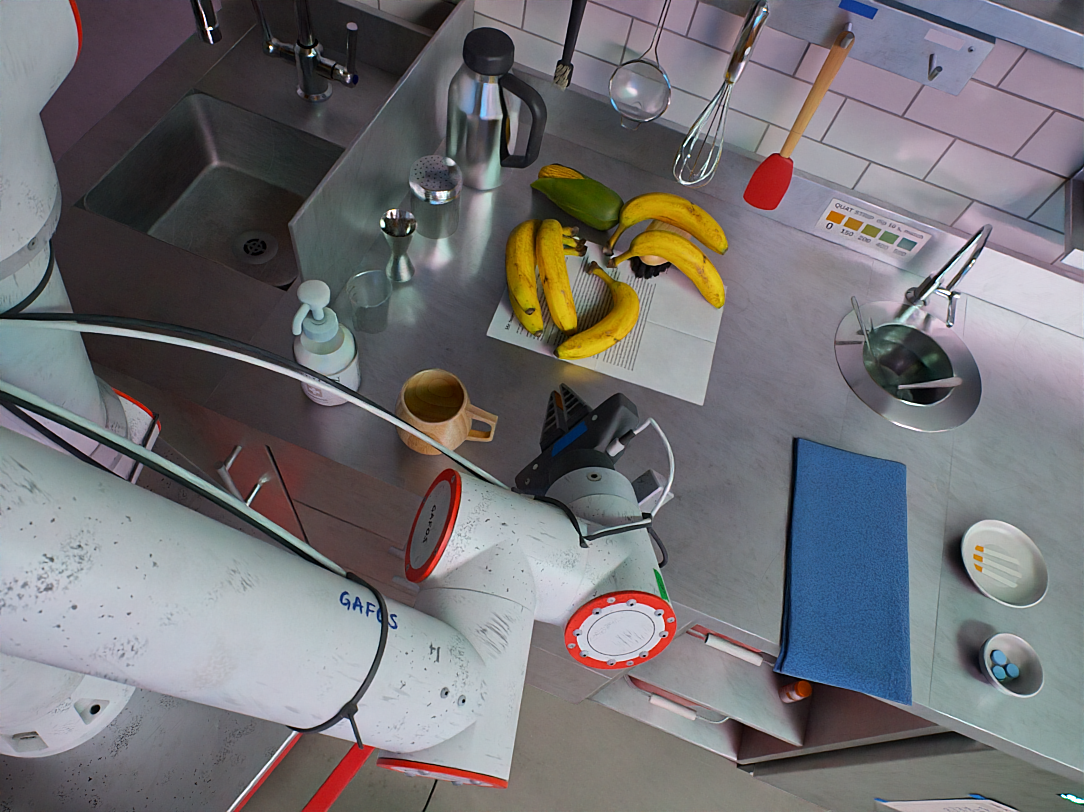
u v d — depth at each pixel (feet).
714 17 3.105
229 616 1.029
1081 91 2.845
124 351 2.889
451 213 3.277
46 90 1.011
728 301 3.463
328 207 2.733
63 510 0.887
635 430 2.089
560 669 4.348
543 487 2.180
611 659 1.740
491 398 3.029
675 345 3.292
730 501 2.964
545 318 3.258
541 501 1.761
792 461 3.096
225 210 3.838
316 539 3.909
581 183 3.414
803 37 2.979
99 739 2.187
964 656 2.797
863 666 2.701
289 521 3.807
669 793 5.165
